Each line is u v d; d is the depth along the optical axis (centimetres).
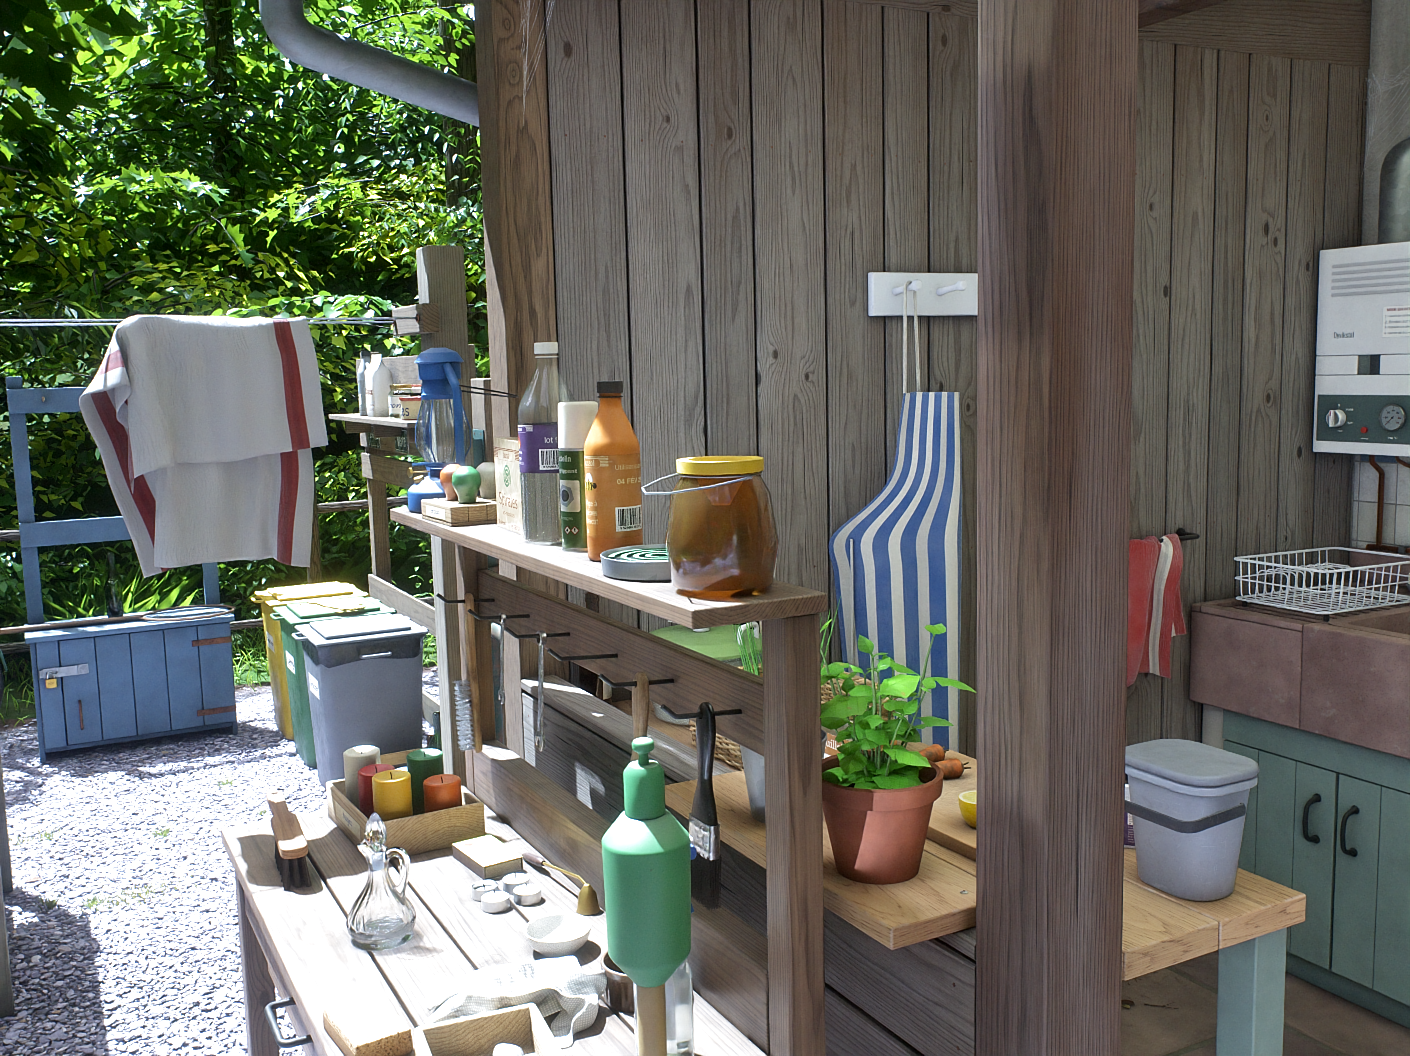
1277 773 310.0
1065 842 119.1
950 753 206.7
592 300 241.9
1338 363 330.6
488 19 229.3
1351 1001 303.8
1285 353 332.8
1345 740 289.5
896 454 268.4
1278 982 155.4
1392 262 315.4
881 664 136.0
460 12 744.6
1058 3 109.0
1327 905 300.7
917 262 275.9
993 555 121.3
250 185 1520.3
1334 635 289.8
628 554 144.1
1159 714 324.5
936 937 135.5
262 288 1799.9
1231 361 324.0
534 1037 137.3
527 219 234.4
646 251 246.2
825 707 131.4
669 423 252.2
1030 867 120.2
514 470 179.3
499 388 240.0
